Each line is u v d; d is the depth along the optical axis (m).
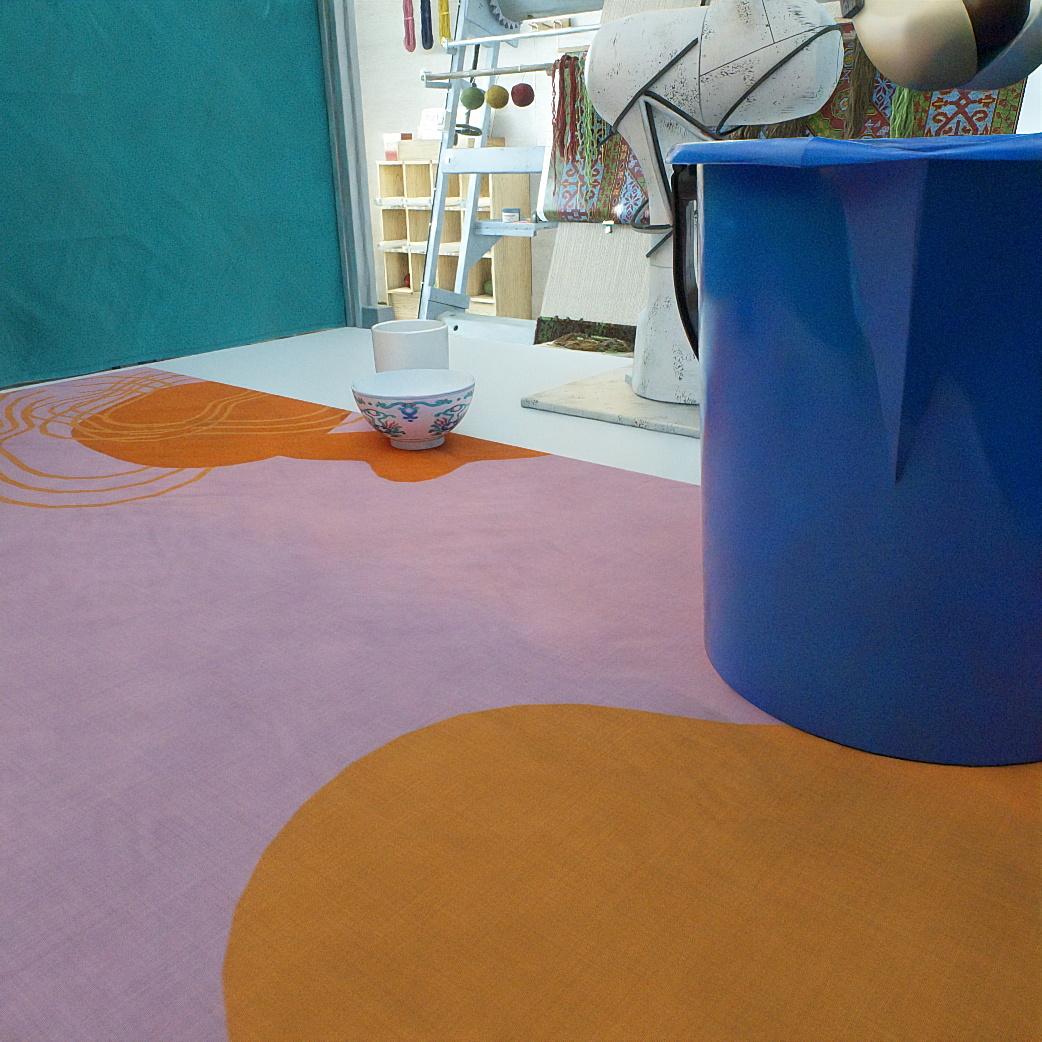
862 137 3.012
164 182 1.338
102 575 0.661
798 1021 0.311
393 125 5.316
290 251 1.528
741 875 0.373
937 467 0.384
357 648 0.553
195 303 1.406
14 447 0.967
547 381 1.198
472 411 1.066
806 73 0.907
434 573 0.651
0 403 1.147
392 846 0.394
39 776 0.445
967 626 0.407
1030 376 0.362
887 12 0.407
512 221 4.447
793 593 0.441
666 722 0.474
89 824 0.412
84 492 0.829
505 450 0.919
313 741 0.466
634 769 0.439
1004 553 0.392
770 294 0.404
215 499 0.804
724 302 0.435
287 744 0.464
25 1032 0.315
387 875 0.378
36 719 0.491
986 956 0.335
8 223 1.207
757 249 0.404
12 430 1.029
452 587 0.629
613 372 1.189
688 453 0.899
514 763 0.445
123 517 0.768
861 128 2.927
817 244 0.379
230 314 1.457
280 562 0.675
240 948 0.345
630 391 1.092
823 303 0.385
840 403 0.394
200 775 0.443
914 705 0.428
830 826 0.399
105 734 0.476
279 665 0.537
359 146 1.520
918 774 0.431
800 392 0.405
